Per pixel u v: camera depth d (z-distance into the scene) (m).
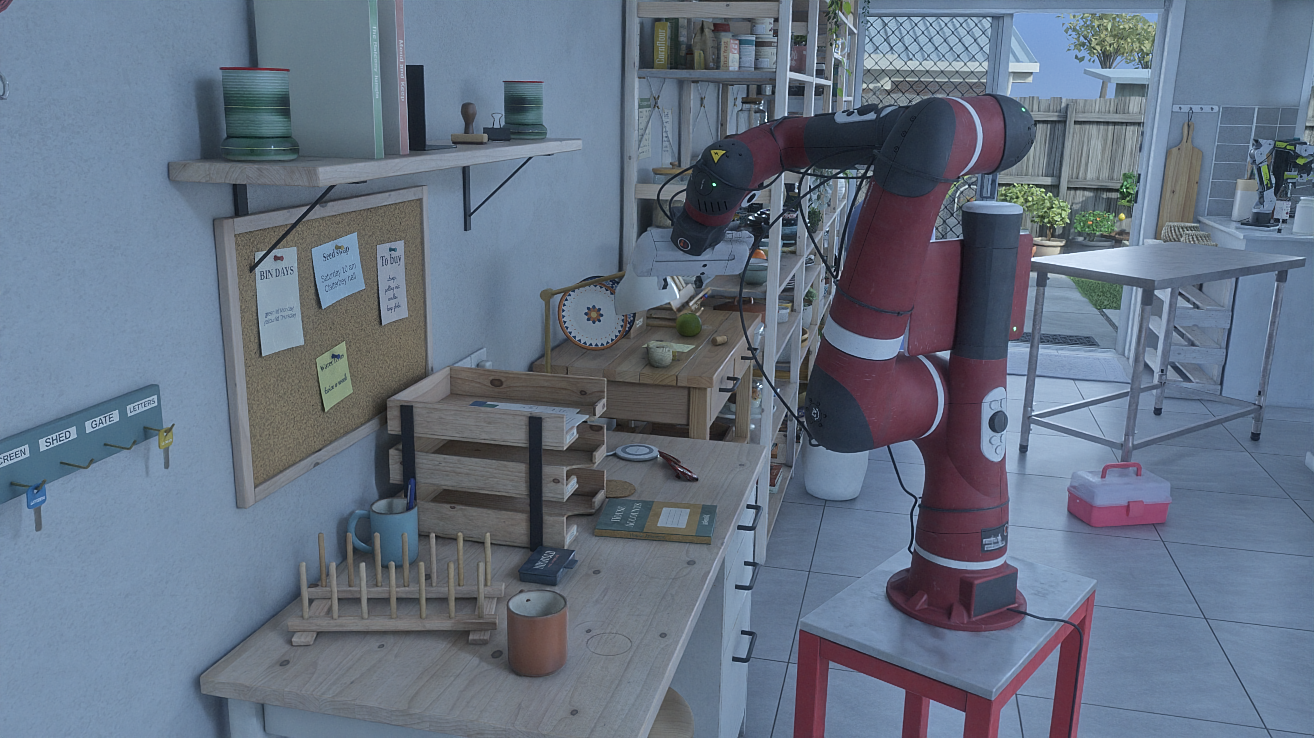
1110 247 9.687
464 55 2.146
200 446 1.420
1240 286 5.439
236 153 1.324
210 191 1.400
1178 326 6.020
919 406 1.520
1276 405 5.531
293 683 1.414
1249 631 3.147
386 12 1.497
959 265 1.504
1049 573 1.737
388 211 1.859
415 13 1.926
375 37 1.416
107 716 1.286
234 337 1.447
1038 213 9.828
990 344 1.503
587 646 1.524
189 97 1.346
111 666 1.286
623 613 1.623
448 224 2.132
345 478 1.805
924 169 1.314
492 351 2.413
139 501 1.312
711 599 2.084
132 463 1.295
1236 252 4.864
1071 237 9.929
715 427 3.331
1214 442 4.915
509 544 1.849
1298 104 6.416
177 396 1.367
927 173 1.314
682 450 2.376
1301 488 4.341
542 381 2.031
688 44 3.828
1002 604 1.584
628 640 1.543
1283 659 2.991
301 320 1.616
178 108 1.328
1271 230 5.543
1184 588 3.420
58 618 1.197
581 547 1.857
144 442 1.313
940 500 1.565
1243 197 5.927
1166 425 5.163
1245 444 4.894
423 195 1.975
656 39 3.387
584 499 2.050
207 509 1.445
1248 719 2.694
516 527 1.838
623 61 3.293
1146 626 3.165
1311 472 4.534
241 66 1.445
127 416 1.262
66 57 1.148
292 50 1.433
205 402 1.423
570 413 1.957
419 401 1.832
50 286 1.150
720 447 2.402
